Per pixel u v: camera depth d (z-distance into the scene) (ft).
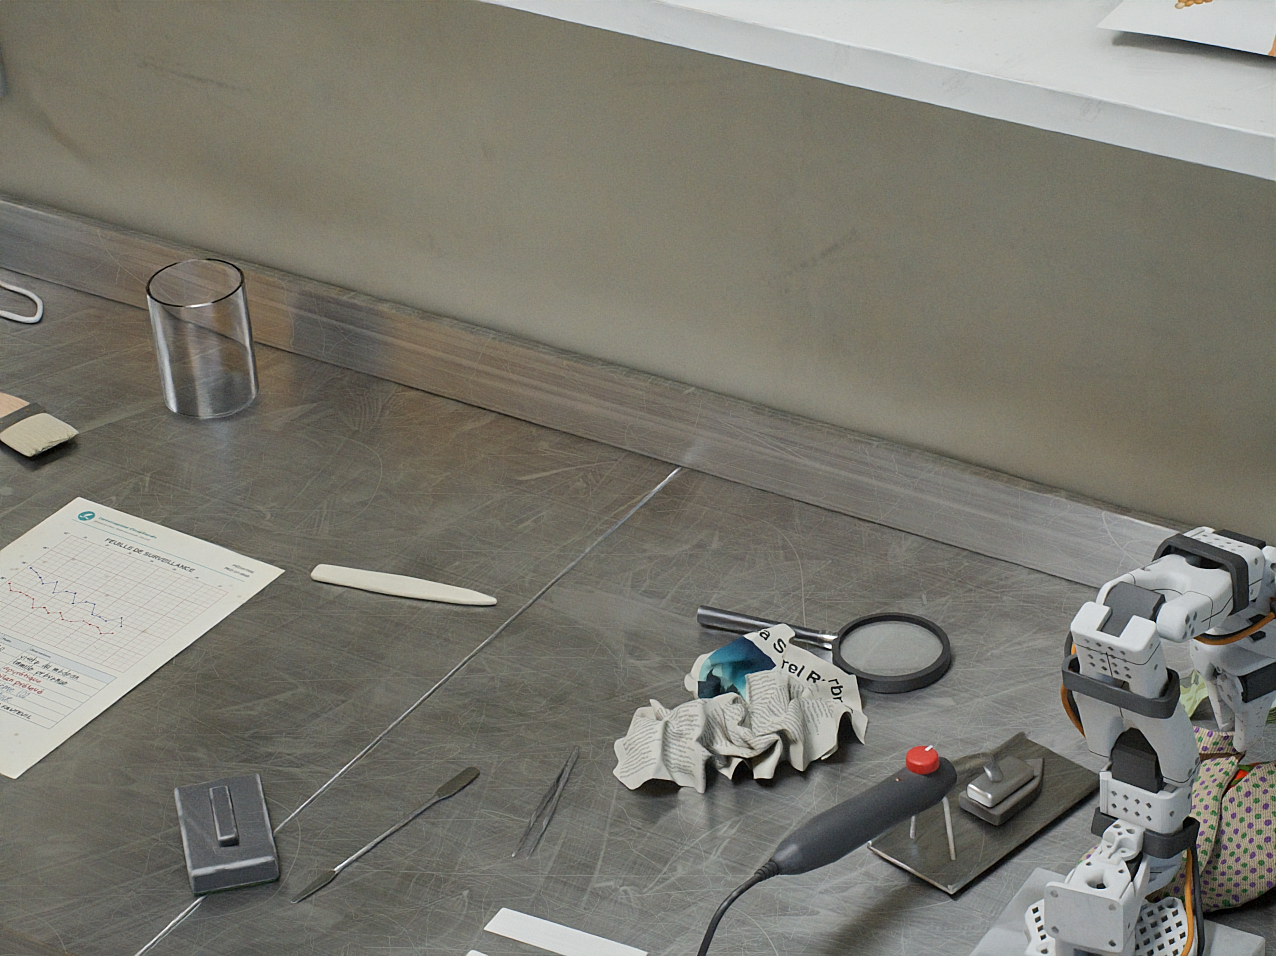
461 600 9.093
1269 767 8.069
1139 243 8.511
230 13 9.775
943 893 8.057
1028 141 8.543
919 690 8.685
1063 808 8.234
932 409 9.099
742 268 9.218
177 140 10.127
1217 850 8.043
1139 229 8.491
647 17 7.762
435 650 8.946
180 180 10.199
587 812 8.375
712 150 9.084
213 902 8.192
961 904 8.022
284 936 8.077
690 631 8.945
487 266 9.707
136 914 8.174
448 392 9.908
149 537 9.437
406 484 9.580
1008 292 8.790
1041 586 9.012
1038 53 7.409
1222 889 7.960
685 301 9.378
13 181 10.587
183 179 10.190
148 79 10.072
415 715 8.728
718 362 9.418
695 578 9.134
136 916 8.169
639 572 9.172
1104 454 8.870
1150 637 7.347
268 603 9.161
